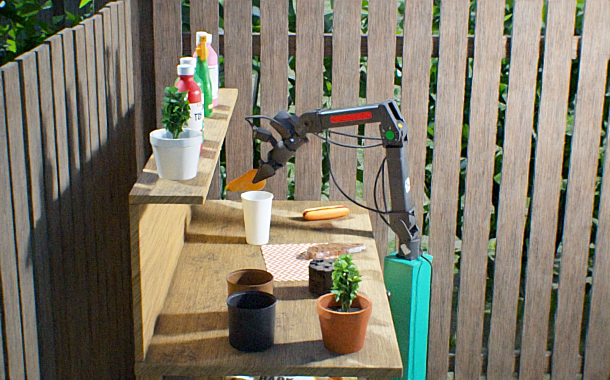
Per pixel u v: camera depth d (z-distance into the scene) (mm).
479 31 3199
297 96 3259
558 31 3200
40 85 1993
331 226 2955
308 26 3193
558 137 3300
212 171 2181
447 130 3294
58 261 2158
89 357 2506
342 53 3219
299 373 2076
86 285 2488
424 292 2906
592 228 4618
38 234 1986
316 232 2903
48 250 2092
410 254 2858
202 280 2530
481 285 3452
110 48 2733
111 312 2792
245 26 3195
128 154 3051
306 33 3200
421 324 2928
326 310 2102
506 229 3394
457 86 3252
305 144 3305
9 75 1780
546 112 3276
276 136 3298
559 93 3258
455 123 3287
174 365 2072
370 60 3228
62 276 2197
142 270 2042
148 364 2073
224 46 3214
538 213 3376
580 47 3224
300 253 2725
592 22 3191
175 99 2072
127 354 3068
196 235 2866
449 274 3441
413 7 3176
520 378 3555
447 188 3352
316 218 2998
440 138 3302
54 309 2132
